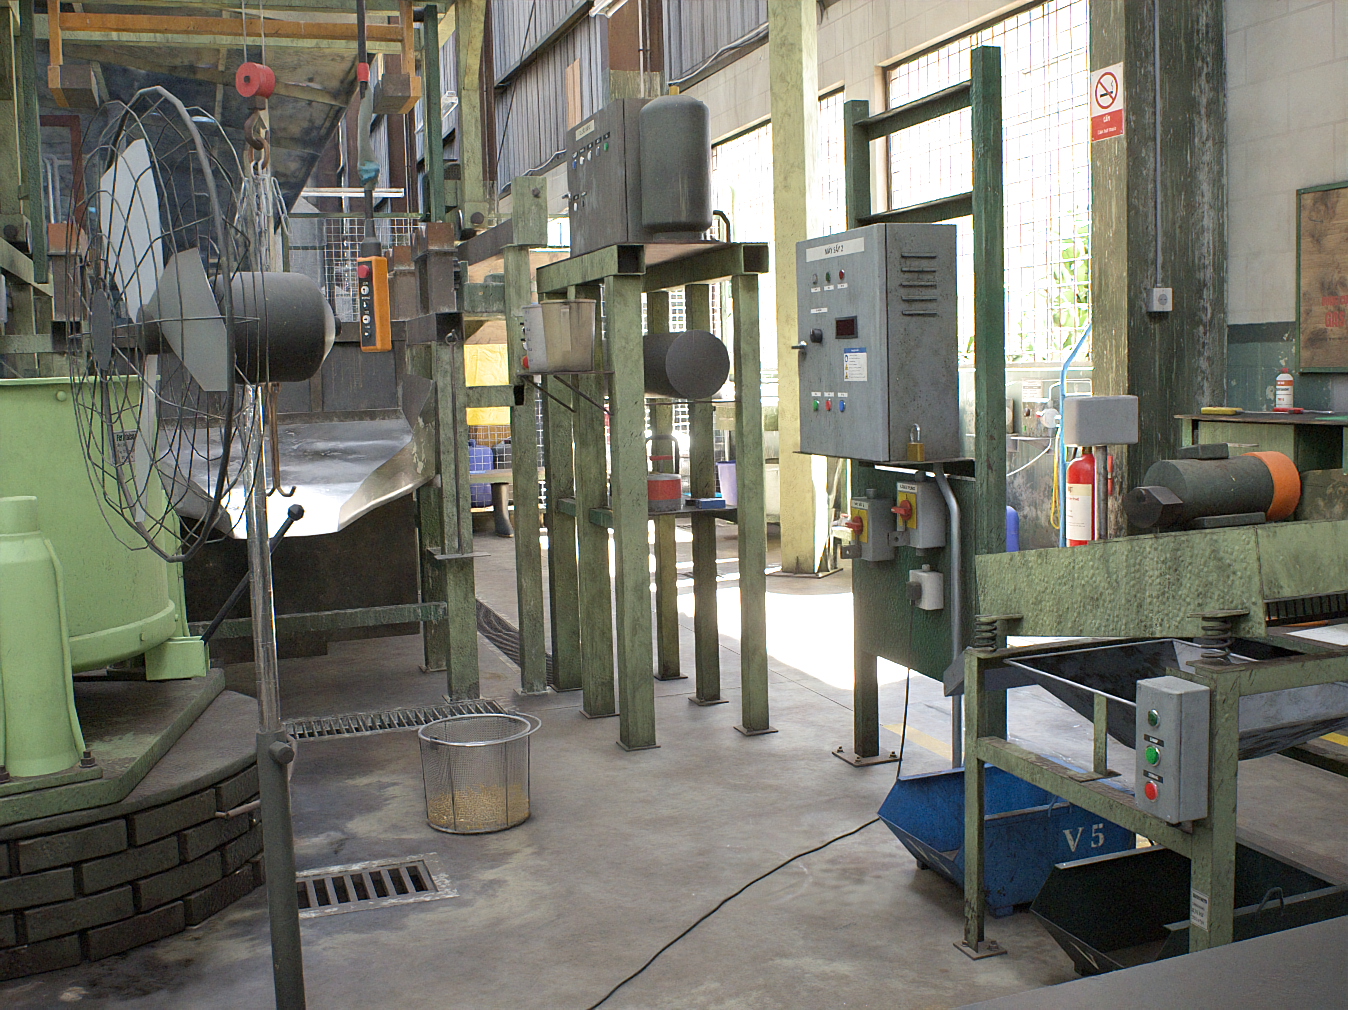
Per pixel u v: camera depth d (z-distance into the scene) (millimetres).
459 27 4953
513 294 4241
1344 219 4252
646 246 3627
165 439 4372
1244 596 1756
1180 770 1737
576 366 3621
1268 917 2016
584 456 3976
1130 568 1976
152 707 2931
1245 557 1750
